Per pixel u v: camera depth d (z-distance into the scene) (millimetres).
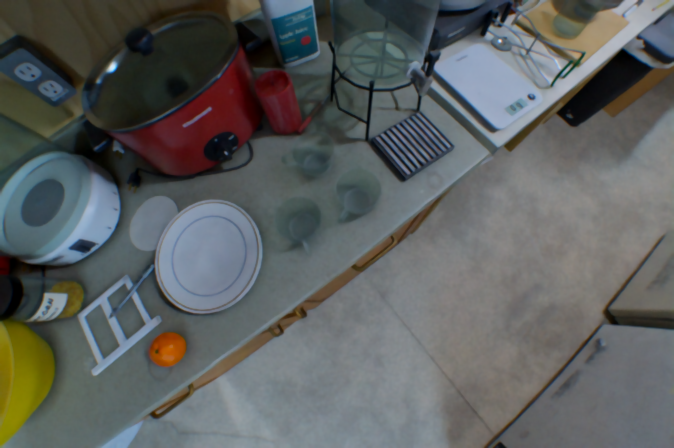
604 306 1229
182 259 469
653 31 986
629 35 622
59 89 408
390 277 1335
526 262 1321
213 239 478
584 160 1486
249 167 532
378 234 480
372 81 394
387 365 1210
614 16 624
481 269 1324
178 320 447
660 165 1456
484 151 522
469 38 624
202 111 399
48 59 394
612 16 624
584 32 605
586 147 1513
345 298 1313
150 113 357
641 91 1387
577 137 1537
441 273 1328
